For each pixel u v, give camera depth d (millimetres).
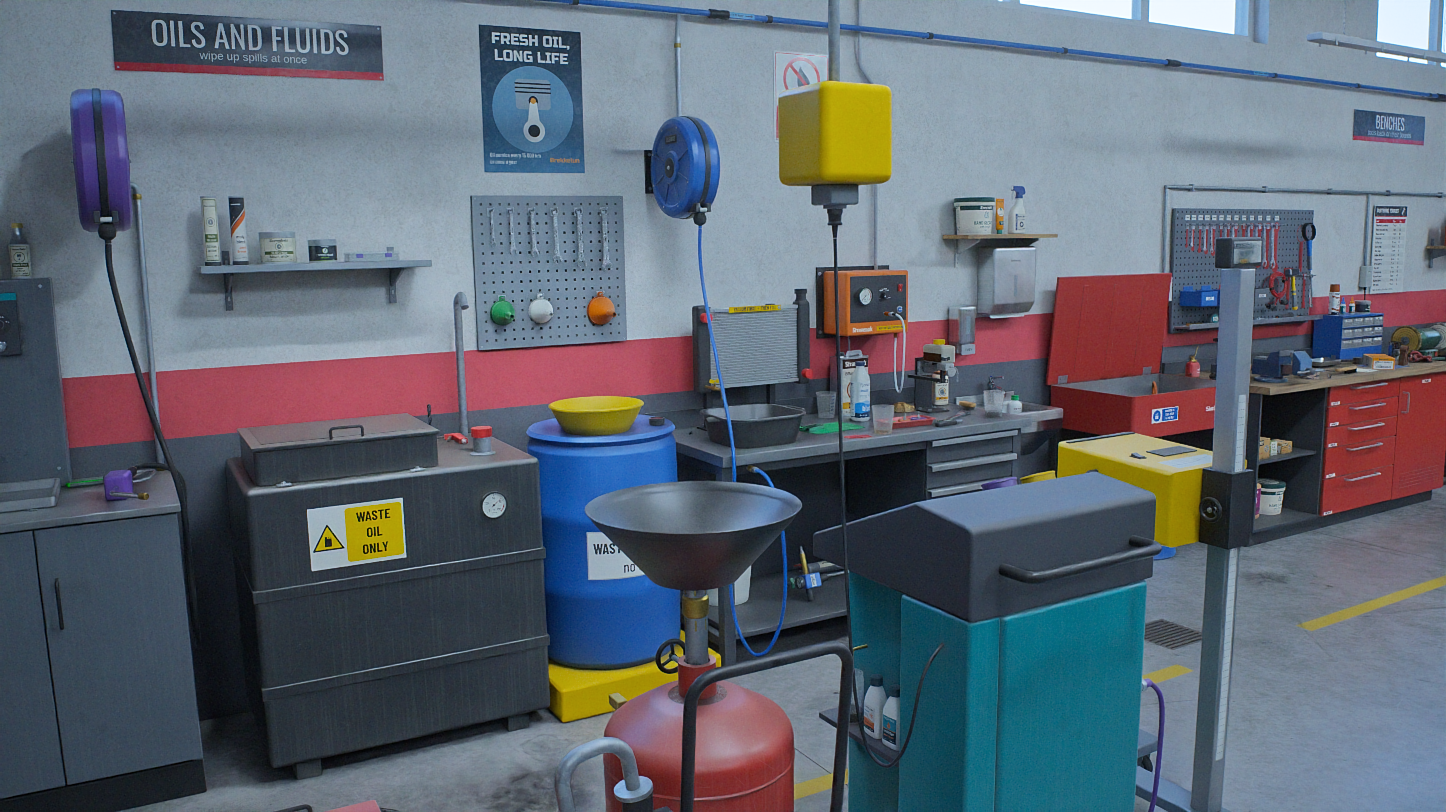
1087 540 2387
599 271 4493
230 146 3769
